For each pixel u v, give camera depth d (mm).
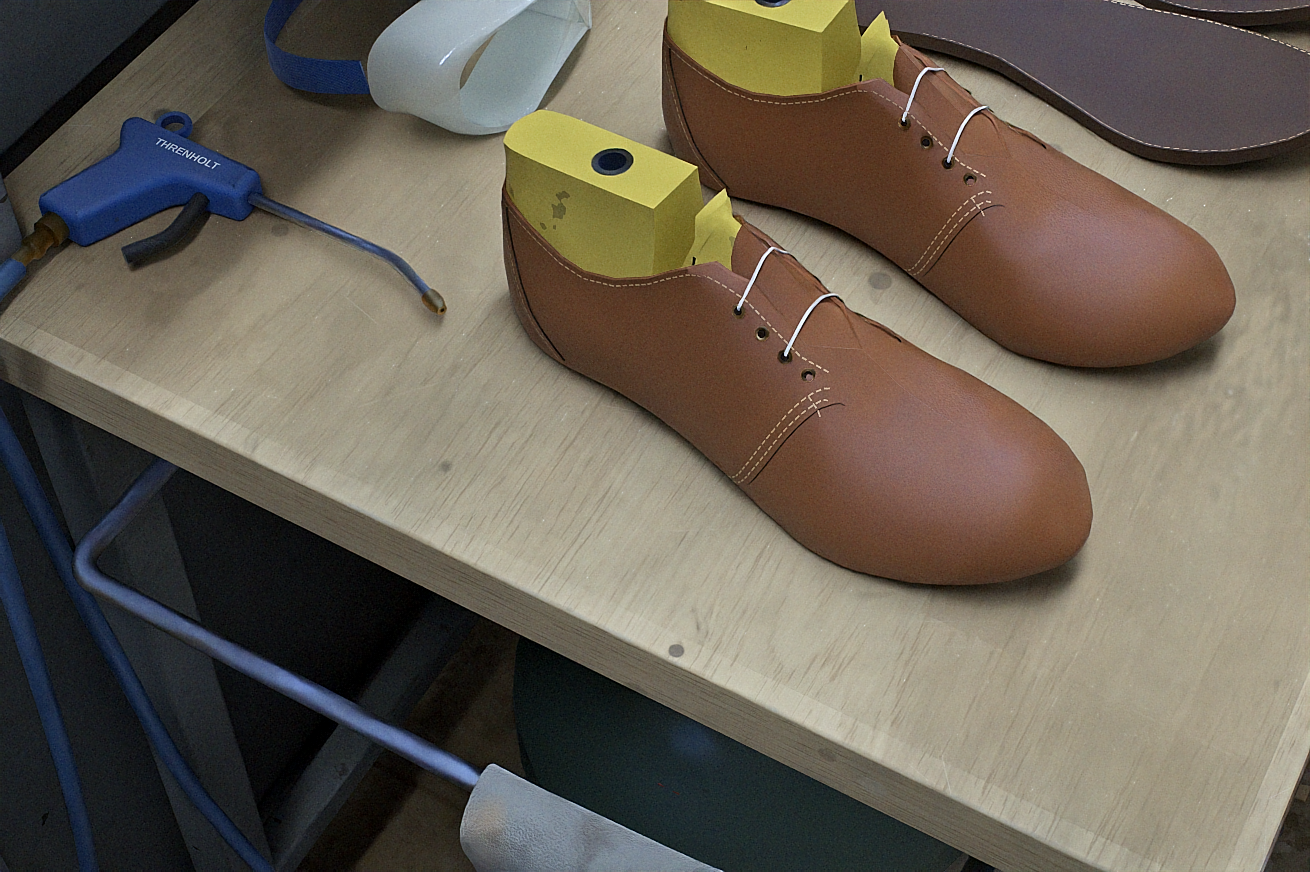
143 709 1138
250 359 903
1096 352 880
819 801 1254
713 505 854
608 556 838
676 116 952
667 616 819
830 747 790
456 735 1764
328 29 1043
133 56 1095
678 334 833
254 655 905
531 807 855
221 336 910
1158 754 782
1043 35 1034
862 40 879
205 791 1229
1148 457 873
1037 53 1025
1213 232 958
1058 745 784
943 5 1042
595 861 842
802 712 792
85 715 1332
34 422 1032
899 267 942
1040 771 776
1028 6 1045
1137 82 1016
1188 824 763
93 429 1021
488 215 960
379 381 895
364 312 921
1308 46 1043
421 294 912
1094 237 882
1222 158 969
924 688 799
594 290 852
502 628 1835
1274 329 920
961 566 803
